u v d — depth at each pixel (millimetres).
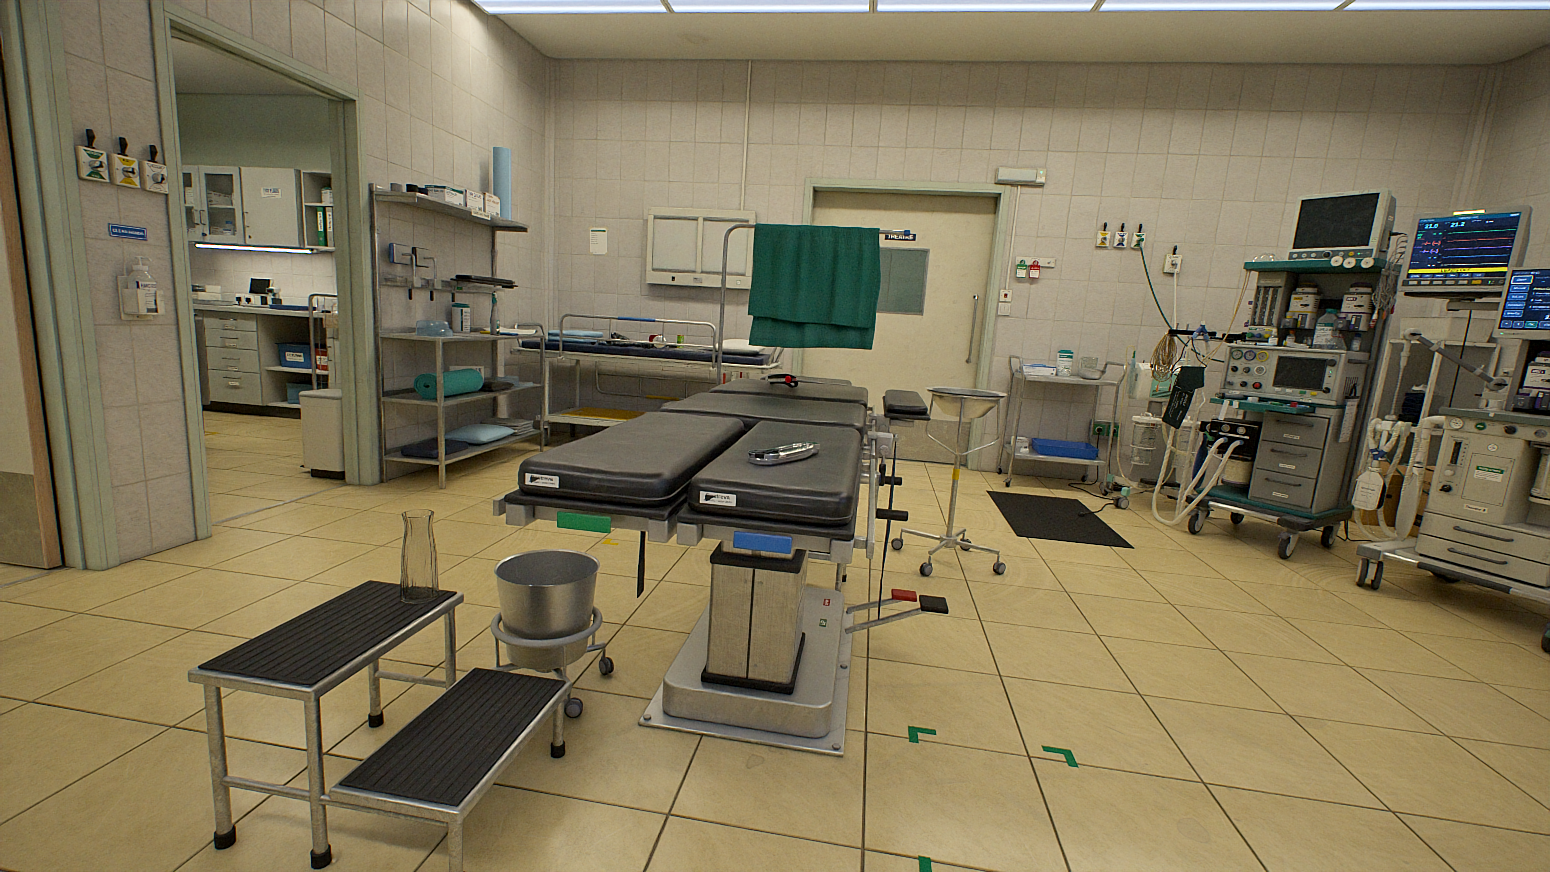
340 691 1855
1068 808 1576
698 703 1792
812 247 2374
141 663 1929
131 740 1604
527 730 1437
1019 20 4231
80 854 1279
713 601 1786
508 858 1333
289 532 3044
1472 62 4414
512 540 3124
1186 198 4840
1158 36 4329
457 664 2031
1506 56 4298
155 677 1865
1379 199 3444
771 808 1515
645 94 5324
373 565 2733
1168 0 3739
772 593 1755
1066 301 5079
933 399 3088
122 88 2452
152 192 2583
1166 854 1453
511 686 1586
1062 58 4763
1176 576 3211
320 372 5583
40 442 2433
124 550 2599
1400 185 4621
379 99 3675
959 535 3305
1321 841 1522
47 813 1371
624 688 1959
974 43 4609
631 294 5604
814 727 1751
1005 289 5126
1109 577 3140
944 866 1382
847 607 2381
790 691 1782
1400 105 4547
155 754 1562
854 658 2222
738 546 926
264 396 5683
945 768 1692
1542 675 2418
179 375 2746
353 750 1619
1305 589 3146
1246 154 4736
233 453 4413
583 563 1995
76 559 2513
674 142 5349
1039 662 2275
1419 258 3275
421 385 3888
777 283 2404
